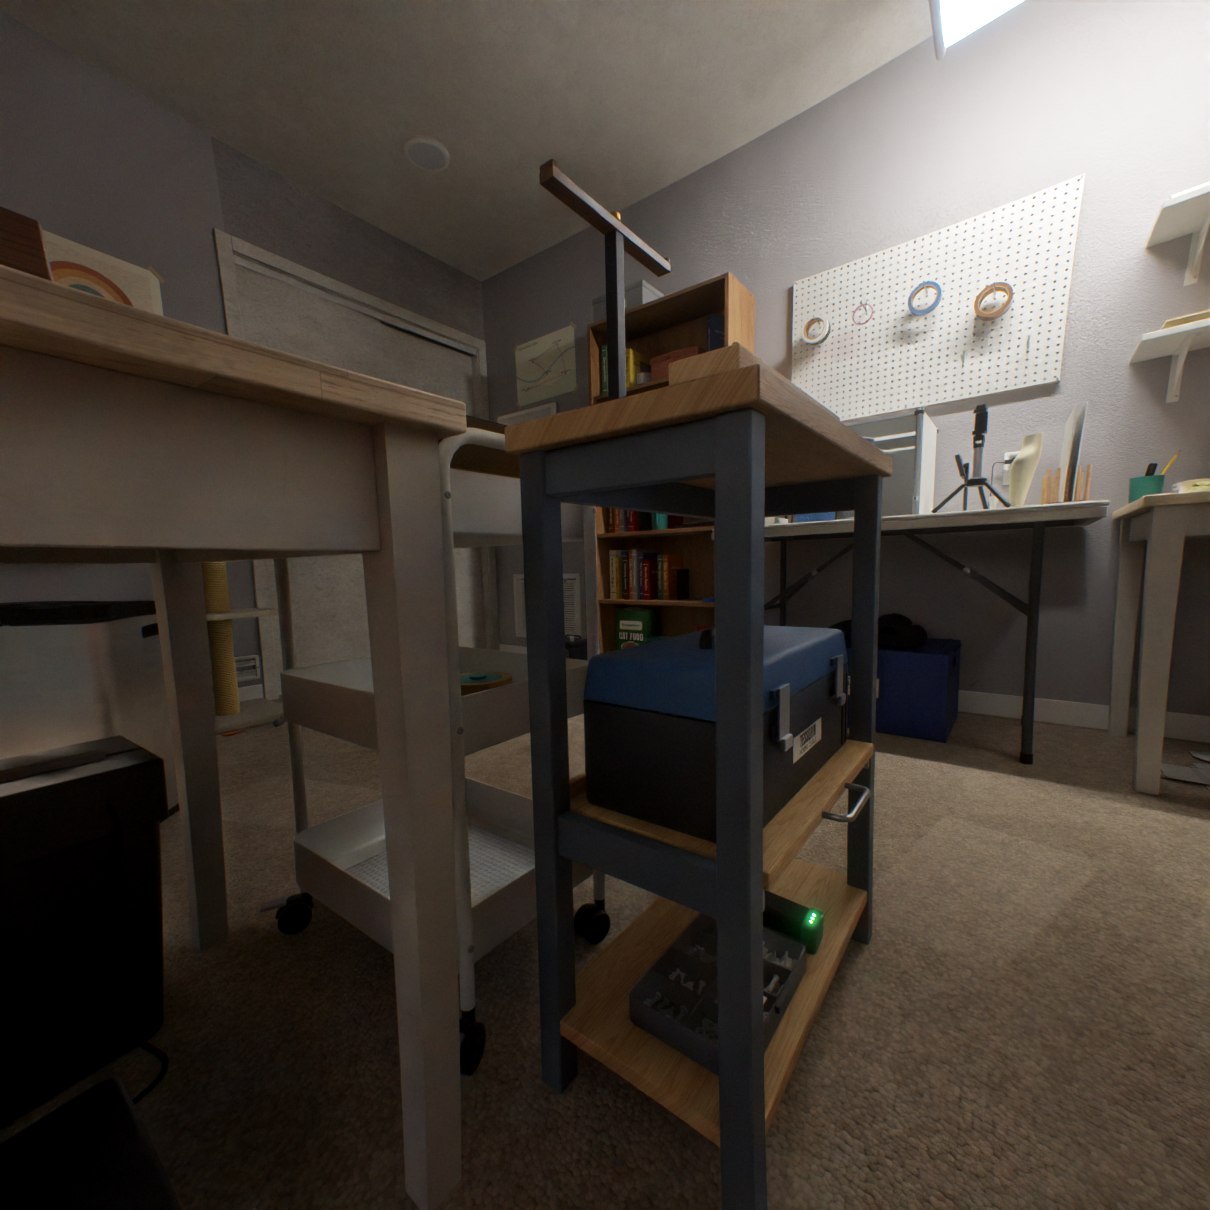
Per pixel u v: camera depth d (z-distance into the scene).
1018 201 1.927
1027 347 1.924
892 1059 0.684
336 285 2.810
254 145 2.459
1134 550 1.786
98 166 2.158
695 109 2.285
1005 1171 0.575
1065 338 1.898
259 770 1.711
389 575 0.473
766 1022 0.588
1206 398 1.734
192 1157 0.607
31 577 2.033
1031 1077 0.668
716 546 0.458
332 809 1.415
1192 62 1.726
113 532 0.338
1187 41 1.731
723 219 2.557
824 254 2.314
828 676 0.739
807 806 0.626
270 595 2.645
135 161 2.235
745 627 0.449
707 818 0.546
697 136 2.419
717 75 2.144
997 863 1.102
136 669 1.311
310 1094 0.660
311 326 2.749
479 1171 0.573
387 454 0.457
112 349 0.310
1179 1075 0.683
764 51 2.064
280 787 1.571
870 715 0.836
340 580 2.907
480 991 0.798
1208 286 1.720
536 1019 0.747
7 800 0.627
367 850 1.006
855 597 0.832
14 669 1.201
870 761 0.843
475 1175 0.569
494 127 2.348
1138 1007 0.771
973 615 2.115
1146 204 1.780
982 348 2.009
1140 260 1.792
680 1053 0.590
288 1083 0.676
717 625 0.464
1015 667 2.054
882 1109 0.626
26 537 0.312
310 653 2.802
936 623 2.190
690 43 2.022
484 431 0.666
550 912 0.625
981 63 1.985
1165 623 1.369
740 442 0.437
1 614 1.188
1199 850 1.162
